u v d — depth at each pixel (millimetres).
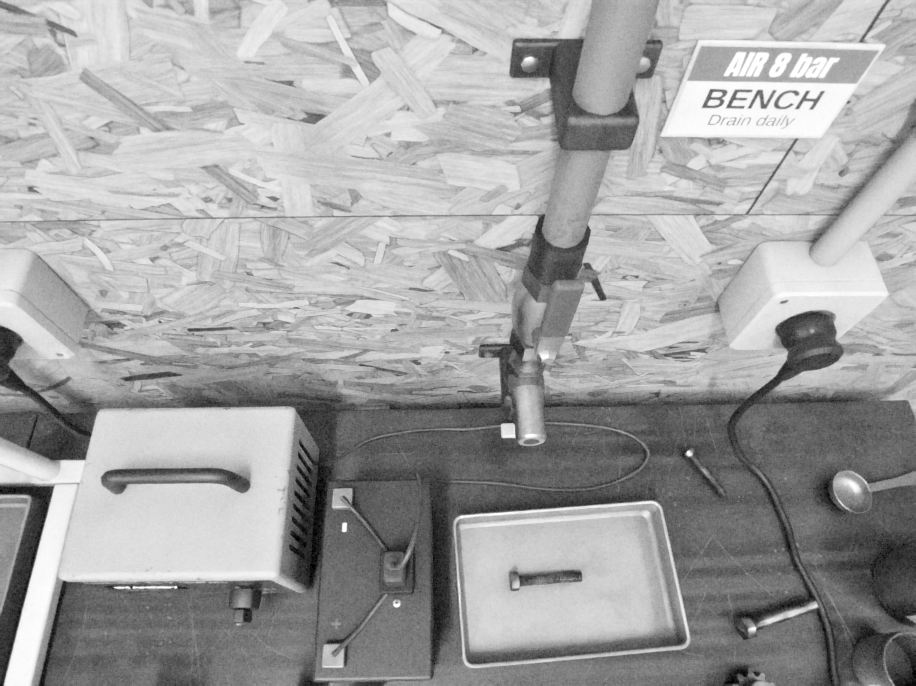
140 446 491
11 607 534
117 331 524
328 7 268
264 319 512
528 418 481
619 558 575
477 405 696
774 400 705
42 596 534
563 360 596
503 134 337
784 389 676
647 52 285
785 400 706
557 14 273
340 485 503
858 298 414
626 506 577
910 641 525
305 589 541
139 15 268
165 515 466
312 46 285
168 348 554
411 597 464
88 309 490
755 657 540
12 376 444
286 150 343
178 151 341
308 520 552
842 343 577
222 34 278
